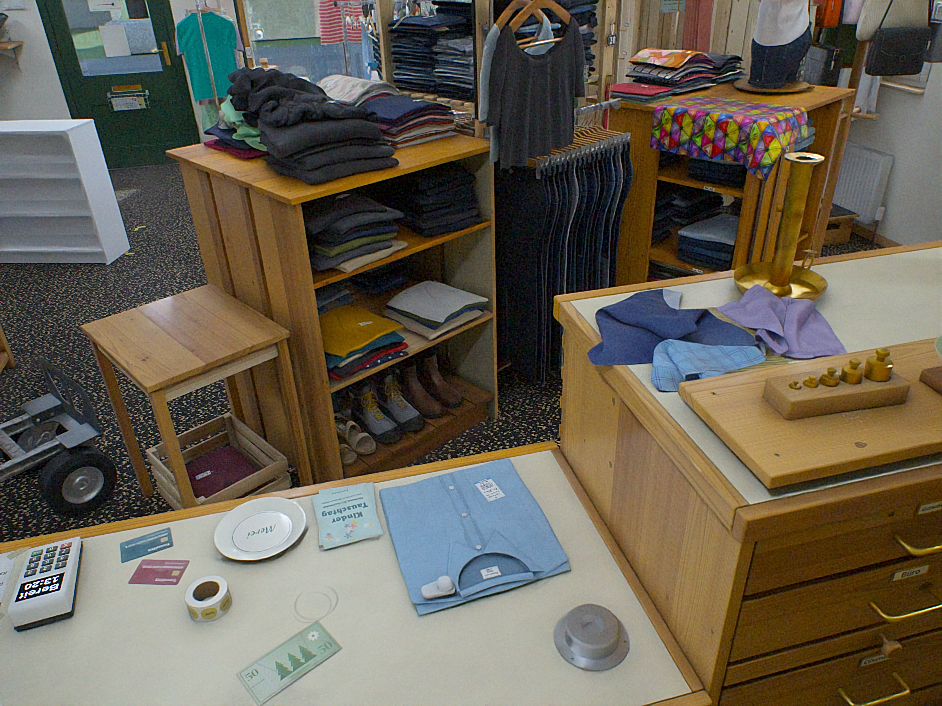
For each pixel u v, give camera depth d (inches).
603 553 47.70
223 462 106.29
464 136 102.39
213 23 236.24
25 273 187.06
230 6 259.76
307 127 82.76
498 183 107.19
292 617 43.94
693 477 35.58
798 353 43.57
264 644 42.29
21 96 256.82
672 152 126.98
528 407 125.58
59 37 251.27
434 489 52.96
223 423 111.49
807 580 36.53
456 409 116.36
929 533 36.59
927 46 122.11
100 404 130.89
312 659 41.19
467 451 115.22
